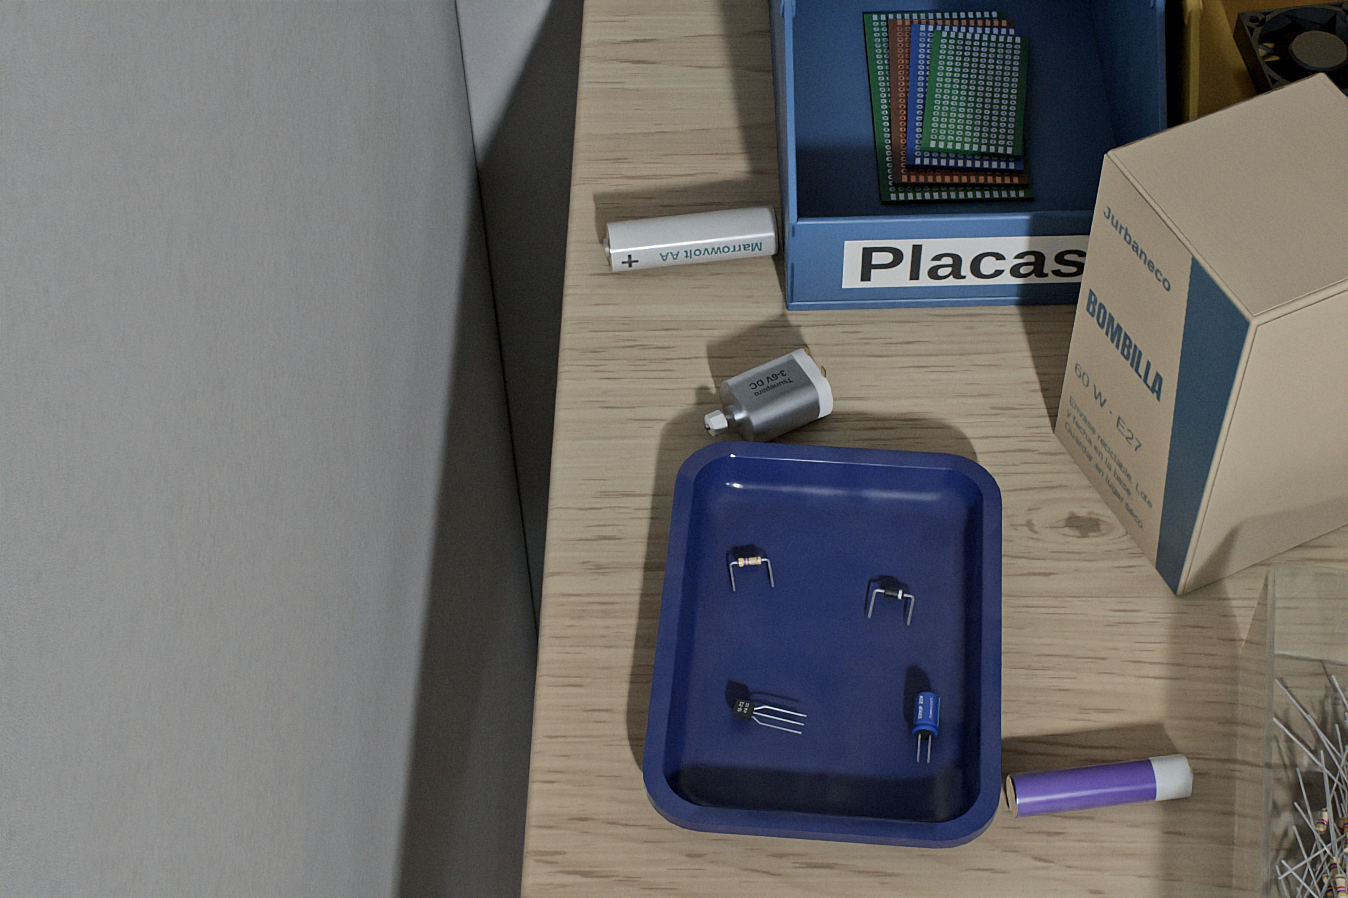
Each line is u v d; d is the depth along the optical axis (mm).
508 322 935
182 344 415
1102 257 555
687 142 696
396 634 672
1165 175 528
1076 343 586
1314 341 518
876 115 693
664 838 548
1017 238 627
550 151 856
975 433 622
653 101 707
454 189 801
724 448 604
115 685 371
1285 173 528
